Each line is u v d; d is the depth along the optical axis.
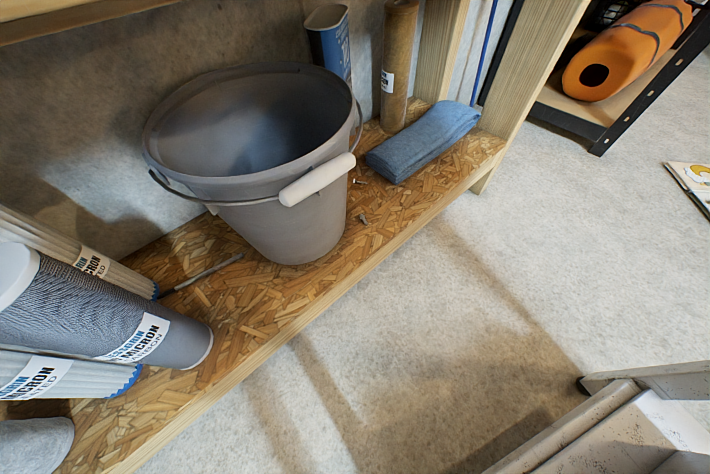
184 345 0.313
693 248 0.629
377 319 0.567
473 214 0.721
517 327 0.544
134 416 0.322
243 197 0.253
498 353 0.517
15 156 0.300
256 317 0.386
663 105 0.976
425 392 0.485
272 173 0.226
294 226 0.322
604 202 0.724
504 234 0.679
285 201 0.233
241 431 0.464
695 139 0.857
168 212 0.466
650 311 0.550
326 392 0.493
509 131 0.581
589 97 0.833
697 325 0.529
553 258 0.632
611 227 0.675
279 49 0.421
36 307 0.175
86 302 0.204
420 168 0.557
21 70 0.267
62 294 0.188
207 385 0.337
